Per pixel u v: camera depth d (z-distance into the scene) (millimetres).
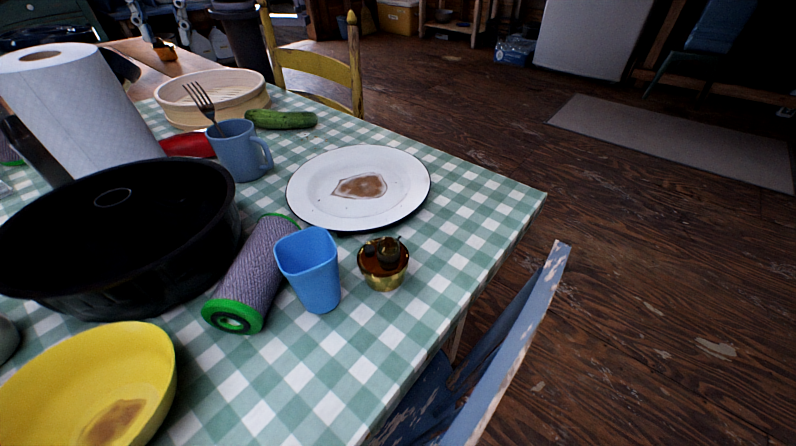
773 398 1040
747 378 1084
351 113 901
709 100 2789
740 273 1408
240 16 1025
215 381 346
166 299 380
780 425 985
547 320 1233
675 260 1458
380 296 427
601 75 2984
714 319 1243
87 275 446
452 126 2393
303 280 339
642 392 1046
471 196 583
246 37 1087
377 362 363
